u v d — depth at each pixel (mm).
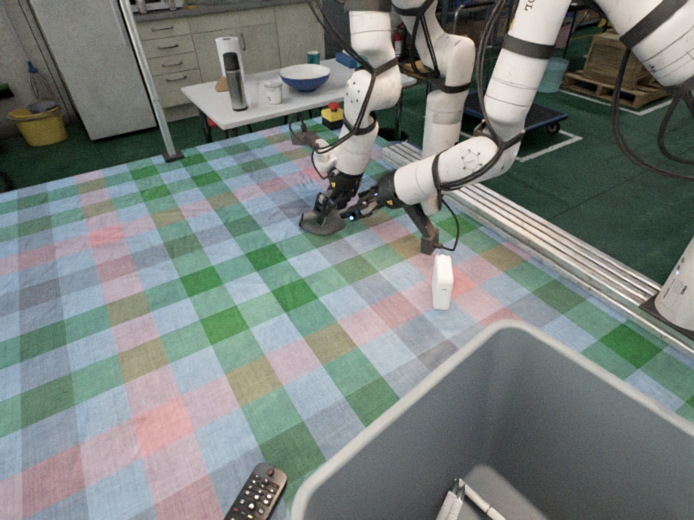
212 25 3760
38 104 3661
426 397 385
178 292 869
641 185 2951
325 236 1011
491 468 577
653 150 3370
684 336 713
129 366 728
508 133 678
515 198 2850
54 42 3158
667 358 720
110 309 835
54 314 828
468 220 1052
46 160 3435
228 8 3724
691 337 696
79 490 572
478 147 651
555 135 3630
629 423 386
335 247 977
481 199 1051
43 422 650
